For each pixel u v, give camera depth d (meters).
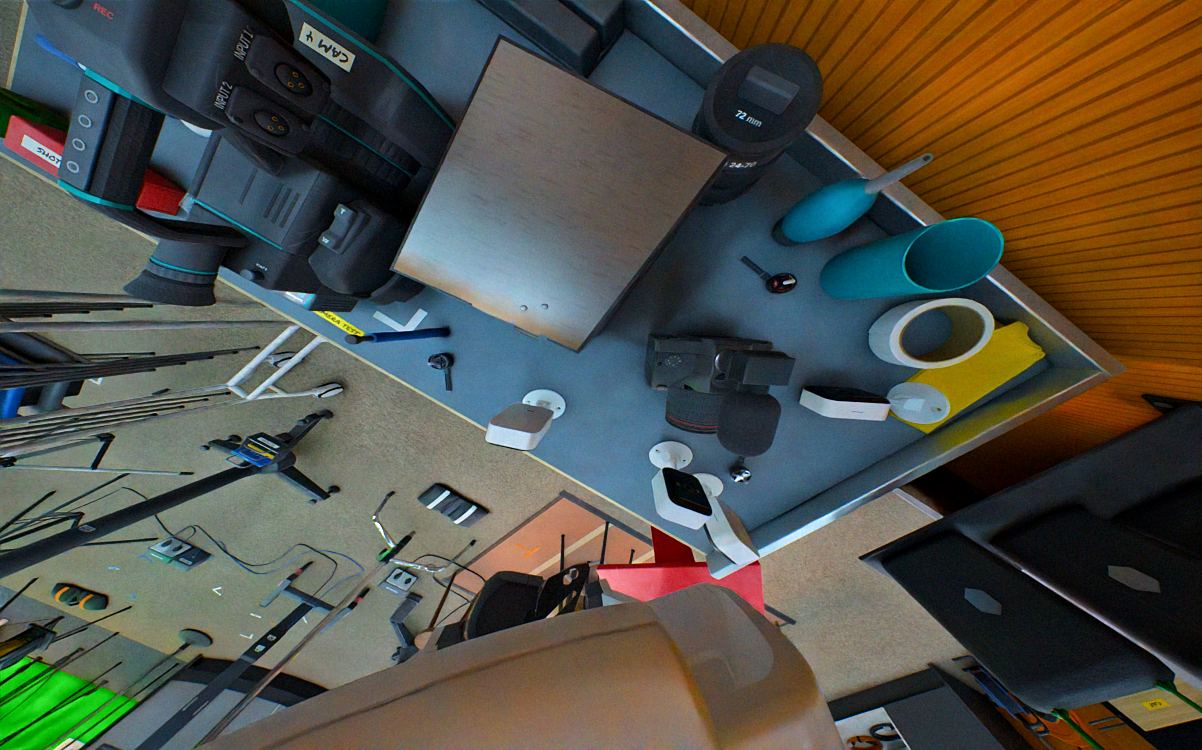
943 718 1.504
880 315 0.279
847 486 0.332
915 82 0.176
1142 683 0.190
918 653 1.653
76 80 0.267
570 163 0.161
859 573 1.502
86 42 0.116
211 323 0.685
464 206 0.172
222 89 0.126
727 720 0.063
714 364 0.203
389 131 0.193
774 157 0.188
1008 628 0.236
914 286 0.195
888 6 0.155
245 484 1.628
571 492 1.476
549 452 0.357
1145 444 0.269
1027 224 0.210
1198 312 0.197
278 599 1.940
